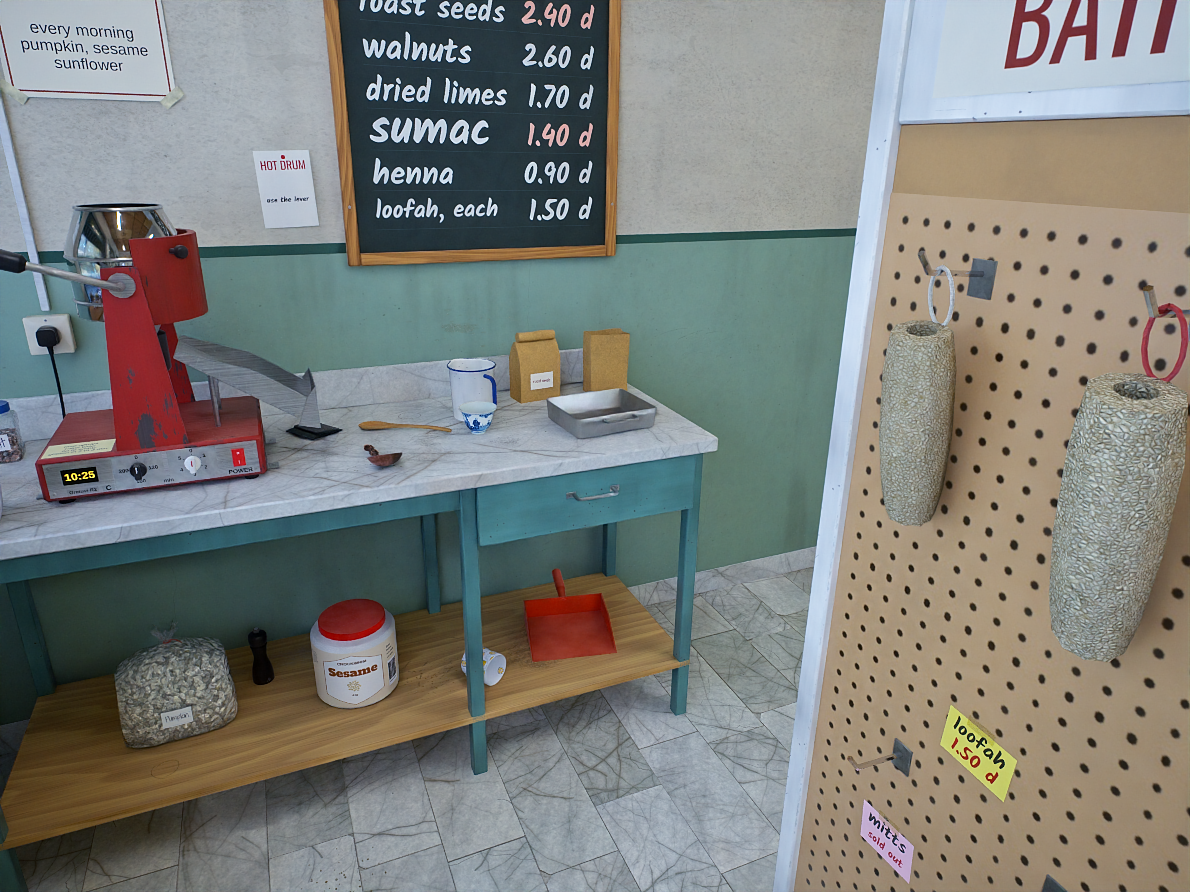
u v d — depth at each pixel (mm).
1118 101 532
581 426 1799
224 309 1837
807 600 2696
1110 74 535
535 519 1723
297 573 2120
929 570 752
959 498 708
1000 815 710
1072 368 593
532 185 2020
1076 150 569
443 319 2054
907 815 824
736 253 2347
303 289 1892
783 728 2092
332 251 1890
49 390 1748
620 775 1925
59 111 1595
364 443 1769
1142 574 510
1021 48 592
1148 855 586
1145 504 483
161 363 1427
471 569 1721
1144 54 513
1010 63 602
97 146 1639
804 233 2421
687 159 2185
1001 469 662
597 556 2505
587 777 1918
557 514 1742
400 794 1858
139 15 1594
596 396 2004
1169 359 528
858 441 821
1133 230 539
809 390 2636
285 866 1668
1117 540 500
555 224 2079
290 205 1819
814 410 2674
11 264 1251
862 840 899
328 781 1893
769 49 2176
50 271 1282
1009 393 646
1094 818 623
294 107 1760
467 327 2087
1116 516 493
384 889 1619
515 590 2390
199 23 1641
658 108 2103
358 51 1763
